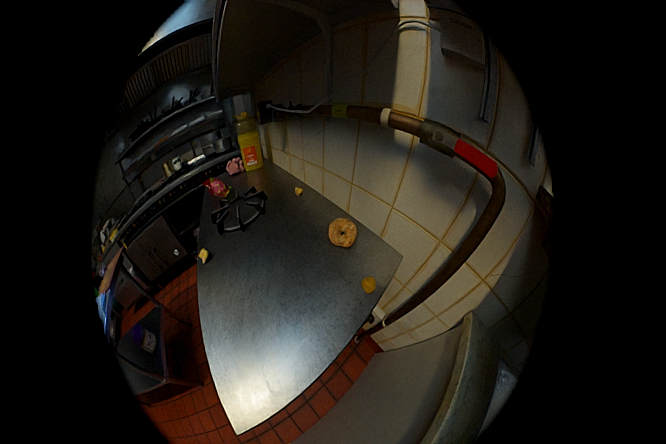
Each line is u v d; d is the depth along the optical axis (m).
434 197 0.217
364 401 0.364
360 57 0.192
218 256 0.308
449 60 0.071
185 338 0.624
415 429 0.091
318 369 0.167
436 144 0.141
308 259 0.318
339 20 0.144
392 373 0.380
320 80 0.305
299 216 0.433
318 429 0.365
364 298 0.252
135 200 0.561
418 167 0.223
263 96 0.621
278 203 0.487
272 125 0.677
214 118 1.038
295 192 0.545
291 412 0.486
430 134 0.140
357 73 0.221
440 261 0.245
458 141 0.101
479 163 0.086
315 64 0.283
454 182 0.170
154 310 0.390
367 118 0.221
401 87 0.172
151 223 0.588
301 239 0.363
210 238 0.353
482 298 0.152
